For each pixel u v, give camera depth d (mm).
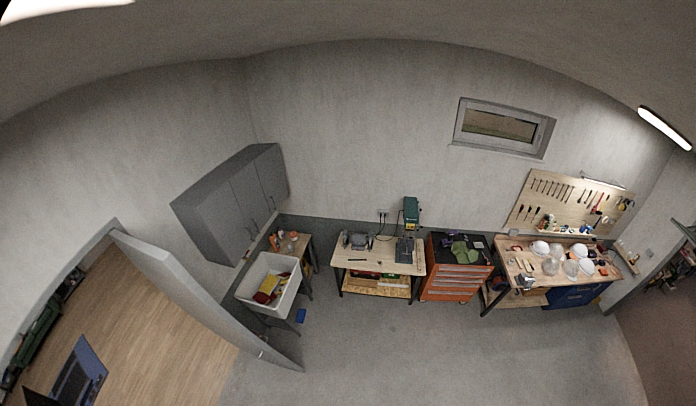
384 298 2555
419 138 1622
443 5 468
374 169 1876
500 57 1078
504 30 567
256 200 1477
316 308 2433
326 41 1221
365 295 2597
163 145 854
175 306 2187
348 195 2109
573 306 1947
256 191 1466
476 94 1301
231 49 923
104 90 411
